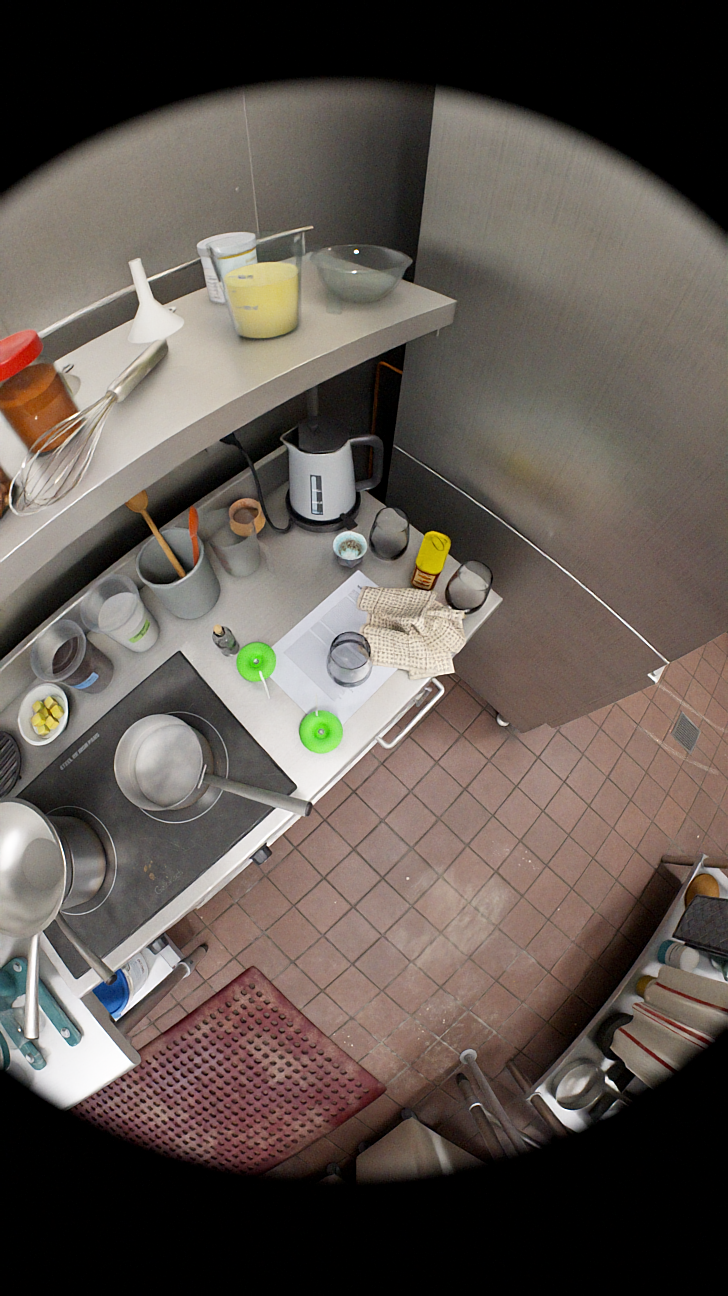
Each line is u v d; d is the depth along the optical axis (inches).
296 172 17.80
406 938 50.80
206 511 33.59
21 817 21.58
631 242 12.46
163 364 15.20
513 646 44.96
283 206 19.44
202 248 14.98
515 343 21.53
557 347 19.72
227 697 30.02
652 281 13.17
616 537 25.63
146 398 14.11
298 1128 36.85
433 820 58.09
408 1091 40.10
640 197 10.48
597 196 11.78
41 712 28.24
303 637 32.02
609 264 14.07
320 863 55.53
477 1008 45.70
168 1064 40.68
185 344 15.90
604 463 22.73
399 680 30.64
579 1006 44.43
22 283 13.45
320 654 31.44
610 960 47.22
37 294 14.44
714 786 57.93
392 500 44.09
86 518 12.64
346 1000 46.83
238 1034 43.72
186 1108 37.40
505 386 24.42
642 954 40.48
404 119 17.58
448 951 49.77
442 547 31.88
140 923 22.91
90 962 15.92
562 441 24.10
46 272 13.92
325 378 16.33
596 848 55.19
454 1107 38.42
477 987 47.16
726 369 13.31
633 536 24.42
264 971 48.57
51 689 29.07
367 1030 44.81
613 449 21.57
